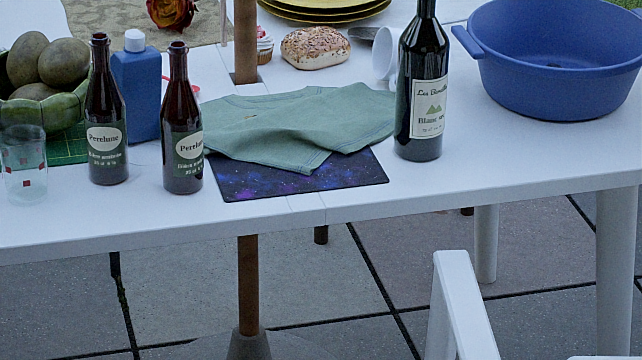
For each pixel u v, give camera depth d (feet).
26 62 6.913
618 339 7.729
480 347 5.888
